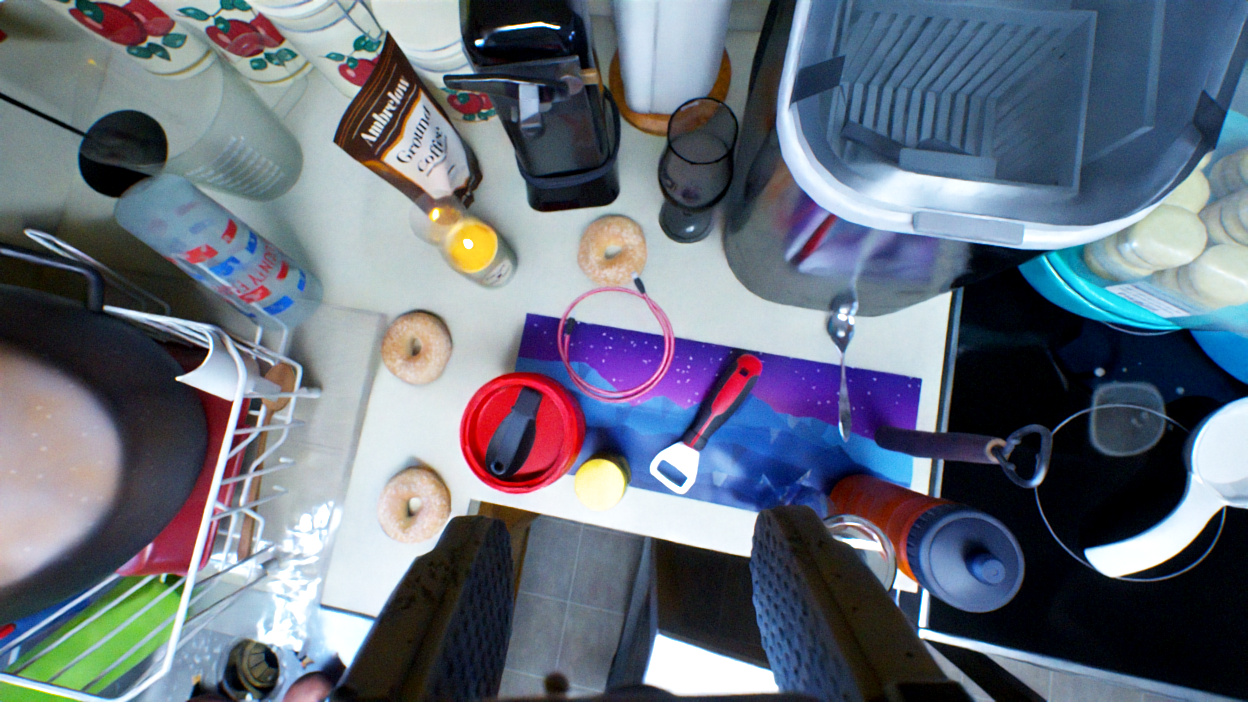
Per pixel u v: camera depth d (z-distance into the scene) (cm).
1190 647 46.5
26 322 37.7
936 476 50.0
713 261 54.7
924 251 31.4
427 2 45.8
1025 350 50.6
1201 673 46.2
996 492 49.3
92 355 39.6
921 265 33.9
